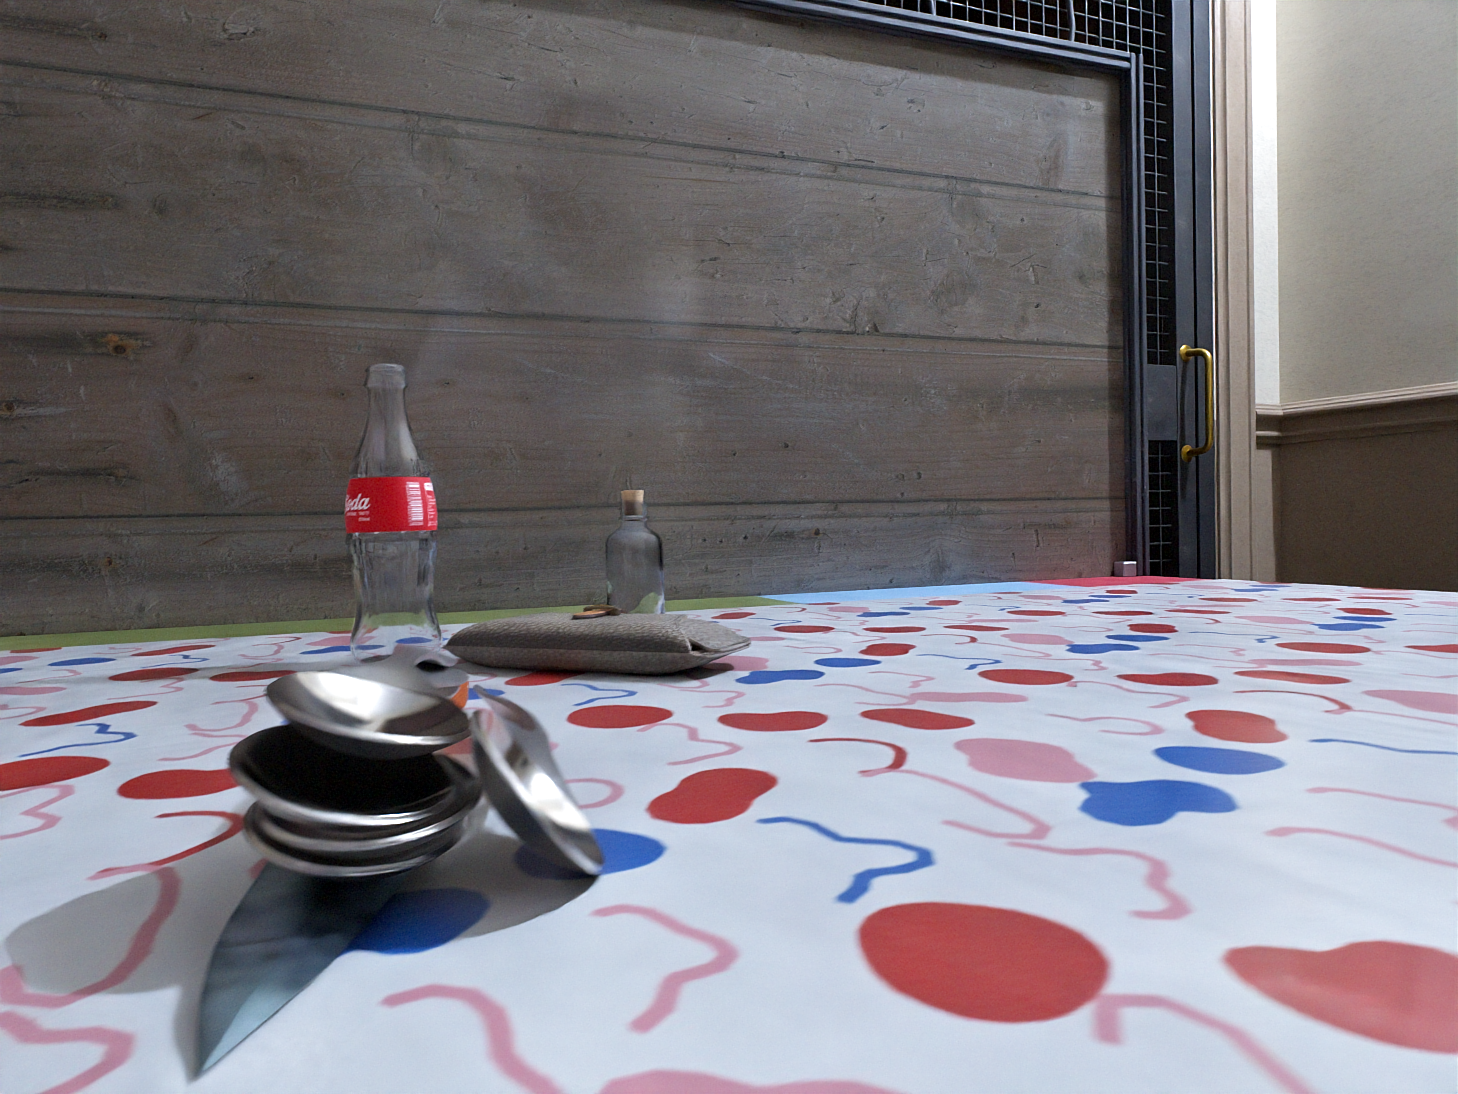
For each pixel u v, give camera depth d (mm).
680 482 1002
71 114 807
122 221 821
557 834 202
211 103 844
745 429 1027
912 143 1095
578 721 399
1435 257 1437
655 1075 143
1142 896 205
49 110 802
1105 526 1201
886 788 290
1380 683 441
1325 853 227
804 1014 159
